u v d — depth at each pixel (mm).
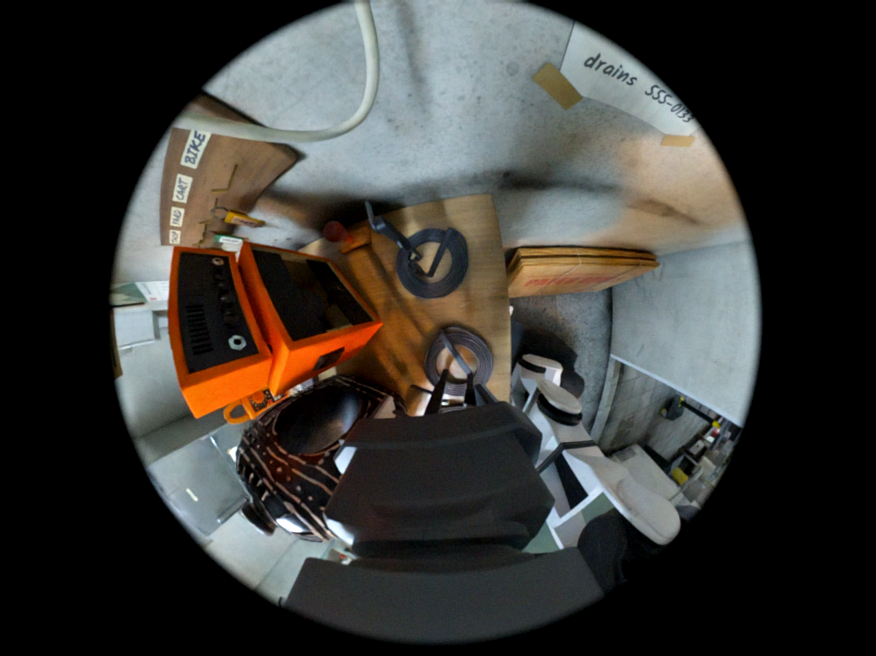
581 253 407
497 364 220
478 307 217
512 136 94
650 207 117
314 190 136
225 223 94
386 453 61
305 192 133
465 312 221
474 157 128
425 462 55
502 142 103
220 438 446
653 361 427
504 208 241
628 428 776
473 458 53
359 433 73
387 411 129
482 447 59
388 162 127
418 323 236
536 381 432
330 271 231
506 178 161
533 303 902
